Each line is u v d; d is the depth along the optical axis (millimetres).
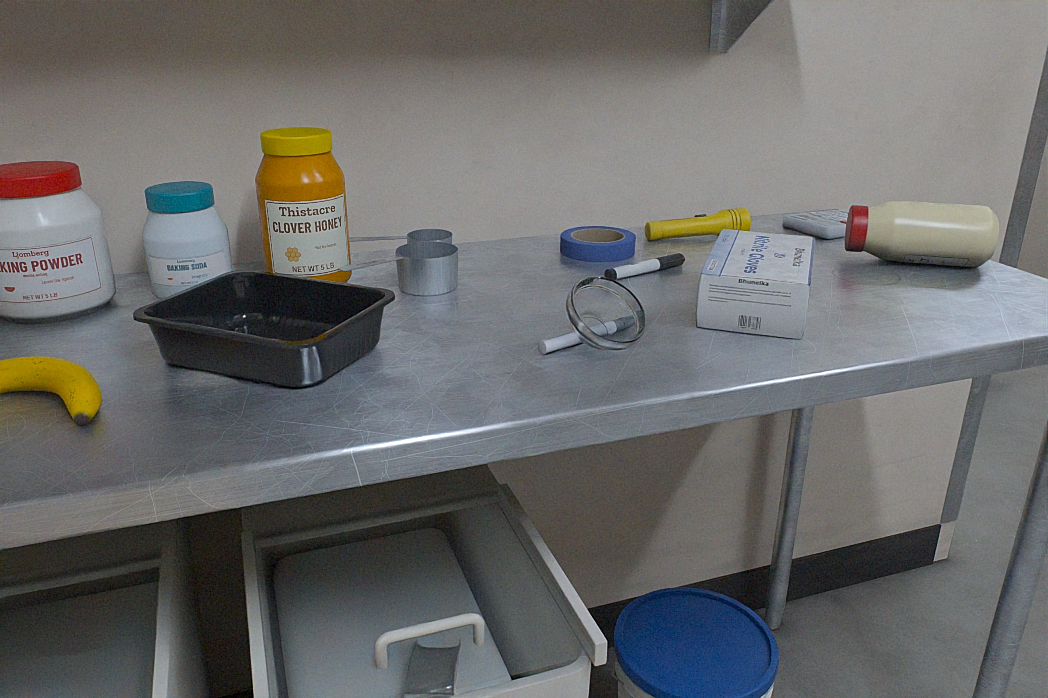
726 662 1348
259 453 709
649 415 809
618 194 1396
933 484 1926
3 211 937
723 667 1338
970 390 1851
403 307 1042
